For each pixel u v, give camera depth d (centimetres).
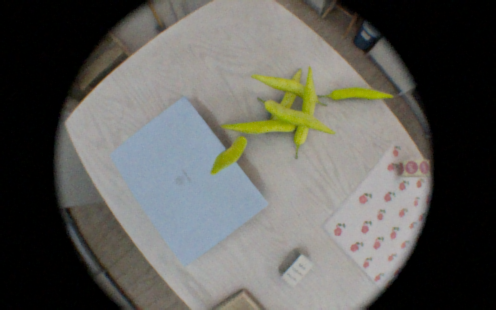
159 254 34.2
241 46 38.8
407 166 31.5
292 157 36.2
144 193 29.1
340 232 34.6
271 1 40.5
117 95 37.7
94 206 115.2
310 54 38.7
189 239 28.4
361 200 35.2
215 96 37.5
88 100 37.7
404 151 36.3
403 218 34.7
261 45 38.9
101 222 114.1
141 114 37.2
